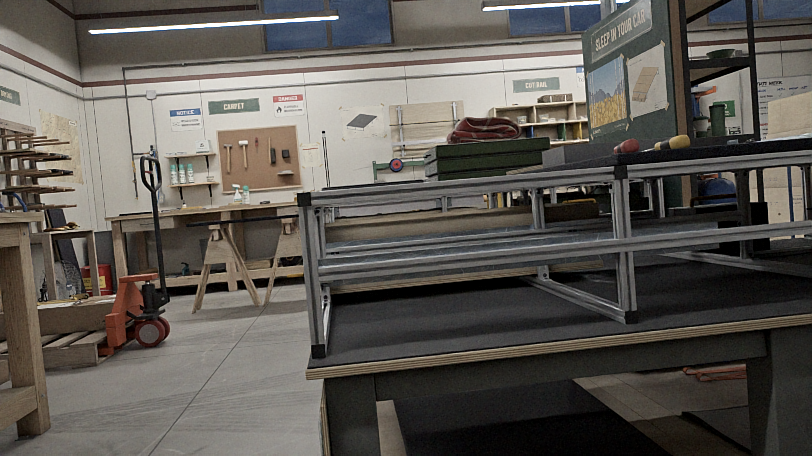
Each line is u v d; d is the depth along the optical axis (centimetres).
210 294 691.3
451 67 807.0
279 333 433.4
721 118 362.4
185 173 779.6
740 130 831.7
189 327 489.6
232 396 291.2
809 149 129.5
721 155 127.4
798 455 127.3
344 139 796.8
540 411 191.8
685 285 166.2
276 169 787.5
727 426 172.7
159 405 287.0
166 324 436.5
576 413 187.4
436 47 797.1
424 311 161.4
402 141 799.7
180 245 781.9
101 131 768.2
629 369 124.5
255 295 583.5
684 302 143.7
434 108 804.8
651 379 221.2
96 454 231.7
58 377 359.7
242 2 779.6
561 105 814.2
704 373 222.7
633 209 414.7
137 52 769.6
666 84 359.3
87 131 766.7
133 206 774.9
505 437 173.7
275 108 787.1
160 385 322.3
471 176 350.7
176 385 319.5
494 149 351.4
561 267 186.0
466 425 185.4
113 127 769.4
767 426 129.4
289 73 787.5
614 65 423.0
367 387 118.4
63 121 702.4
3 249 255.8
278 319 490.7
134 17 767.9
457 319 147.0
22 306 257.2
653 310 137.9
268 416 258.0
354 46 793.5
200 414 268.5
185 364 364.5
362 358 117.5
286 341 404.5
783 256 205.0
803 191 247.7
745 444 160.7
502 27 812.1
